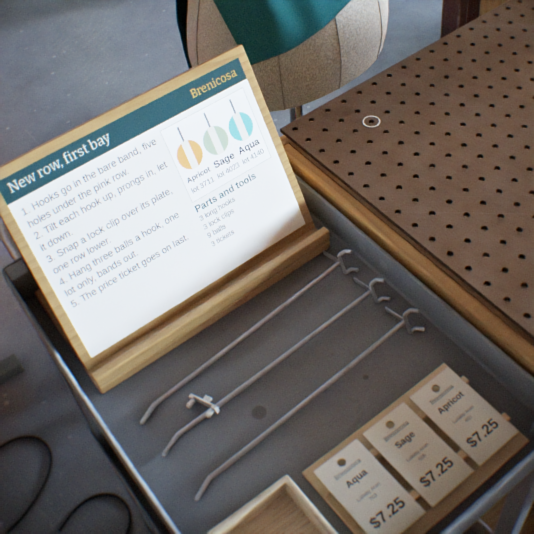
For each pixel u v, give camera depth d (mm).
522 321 723
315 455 696
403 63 1017
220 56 795
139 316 785
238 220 828
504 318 733
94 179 744
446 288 764
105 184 750
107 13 2840
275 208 848
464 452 673
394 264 801
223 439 714
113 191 755
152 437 720
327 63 1193
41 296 835
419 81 988
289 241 863
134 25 2767
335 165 891
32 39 2761
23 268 830
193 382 760
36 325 775
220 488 680
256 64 1153
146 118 763
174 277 799
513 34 1045
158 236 785
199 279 813
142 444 716
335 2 1141
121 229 764
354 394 738
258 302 824
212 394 749
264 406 736
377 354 767
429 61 1016
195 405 742
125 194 762
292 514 654
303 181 892
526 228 803
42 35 2773
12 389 1739
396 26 2637
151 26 2753
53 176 724
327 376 754
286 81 1179
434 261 789
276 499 664
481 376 739
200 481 686
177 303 804
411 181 864
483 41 1039
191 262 806
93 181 744
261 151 831
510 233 800
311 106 2371
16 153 2324
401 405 711
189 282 808
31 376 1762
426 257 796
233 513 641
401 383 742
